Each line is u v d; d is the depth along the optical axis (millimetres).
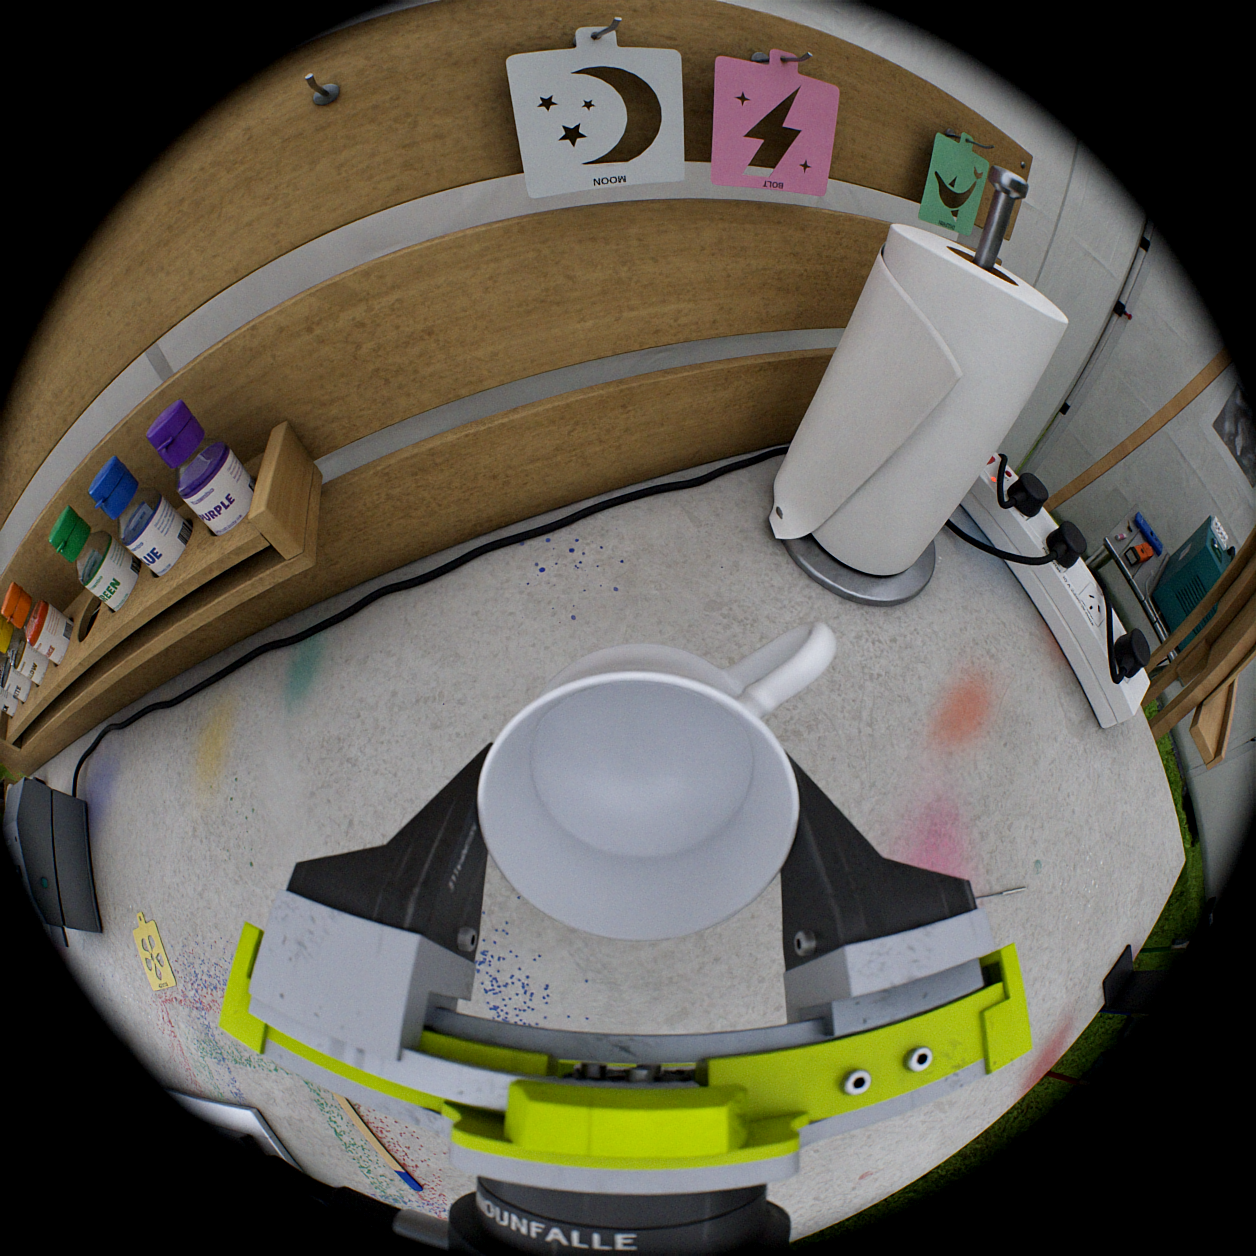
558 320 216
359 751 261
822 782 246
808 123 118
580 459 316
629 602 310
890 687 273
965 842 216
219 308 214
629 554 329
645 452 335
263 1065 128
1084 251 374
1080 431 952
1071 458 1041
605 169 136
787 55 77
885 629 294
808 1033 59
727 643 293
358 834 234
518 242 167
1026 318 111
